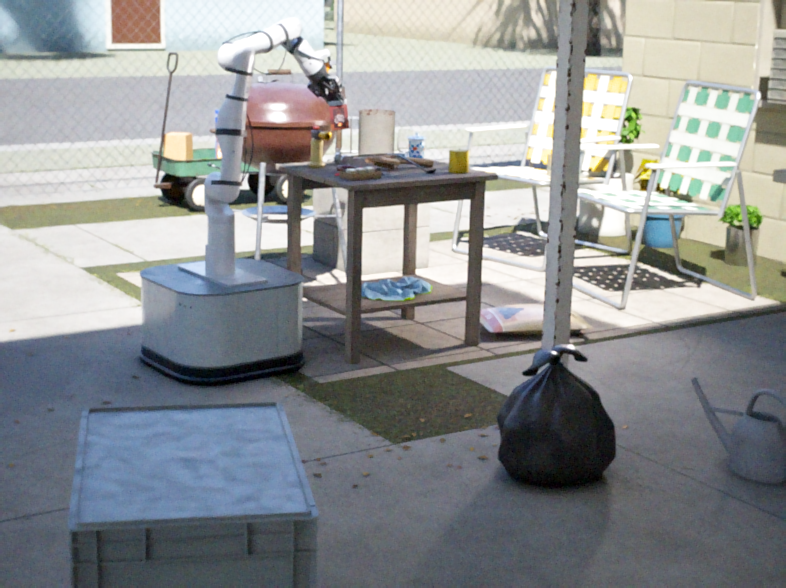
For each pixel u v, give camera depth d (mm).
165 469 2343
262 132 5129
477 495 3374
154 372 4340
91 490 2240
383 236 5840
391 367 4470
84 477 2297
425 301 4643
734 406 4137
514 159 9689
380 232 5827
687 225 6796
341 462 3579
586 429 3380
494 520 3221
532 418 3389
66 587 2817
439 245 6514
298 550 2170
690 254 6446
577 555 3036
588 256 6341
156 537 2123
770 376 4463
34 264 5876
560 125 3726
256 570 2168
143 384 4211
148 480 2290
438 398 4146
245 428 2564
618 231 6862
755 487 3473
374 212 5789
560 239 3782
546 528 3181
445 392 4208
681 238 6842
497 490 3410
